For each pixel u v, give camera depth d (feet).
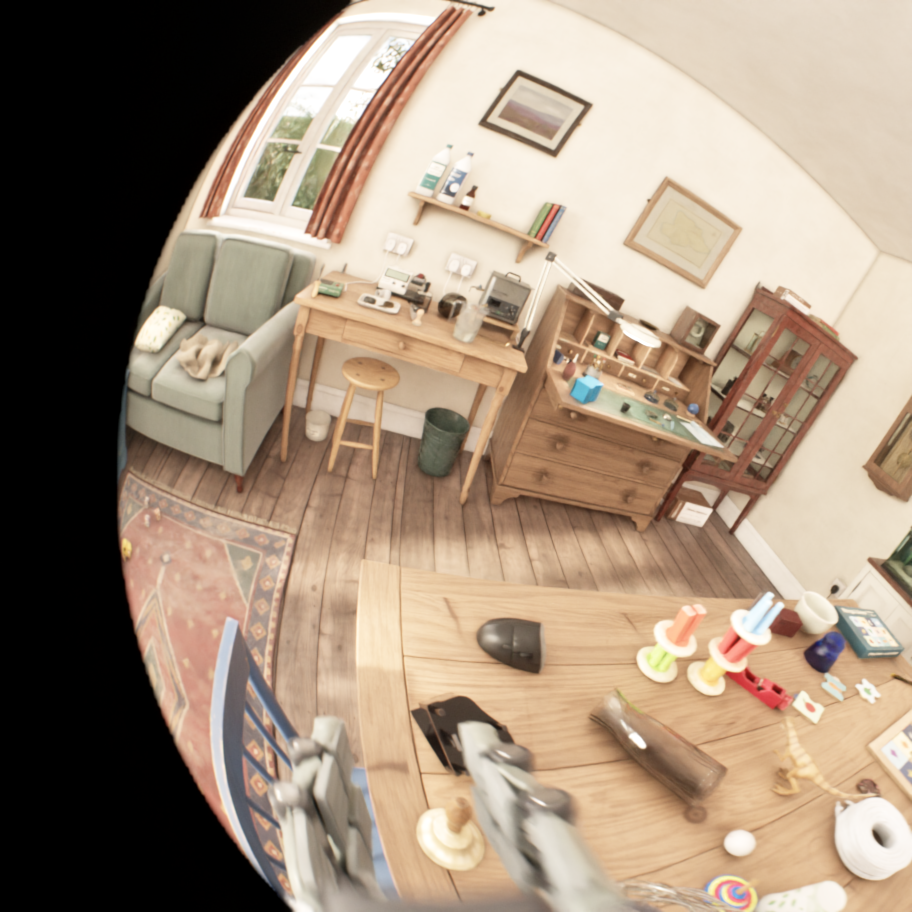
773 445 10.989
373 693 1.303
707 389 8.201
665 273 7.616
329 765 0.219
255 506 3.298
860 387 9.435
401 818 0.943
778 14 2.774
